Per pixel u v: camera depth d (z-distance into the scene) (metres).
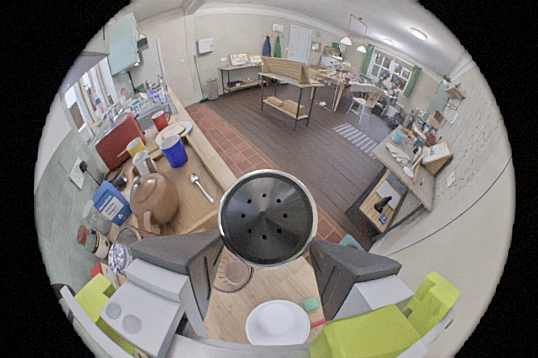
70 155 0.151
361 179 1.720
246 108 2.613
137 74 1.150
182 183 0.414
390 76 3.044
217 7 1.125
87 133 0.293
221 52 2.238
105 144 0.336
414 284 0.356
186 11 0.814
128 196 0.380
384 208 1.237
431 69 1.594
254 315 0.222
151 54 1.056
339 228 1.337
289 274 0.304
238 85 2.964
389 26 0.896
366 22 1.282
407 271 0.474
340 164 1.838
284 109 2.195
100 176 0.393
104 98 0.530
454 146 0.570
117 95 0.667
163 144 0.401
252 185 0.072
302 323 0.210
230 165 1.712
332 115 2.697
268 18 1.900
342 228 1.340
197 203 0.379
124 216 0.318
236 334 0.218
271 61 1.656
